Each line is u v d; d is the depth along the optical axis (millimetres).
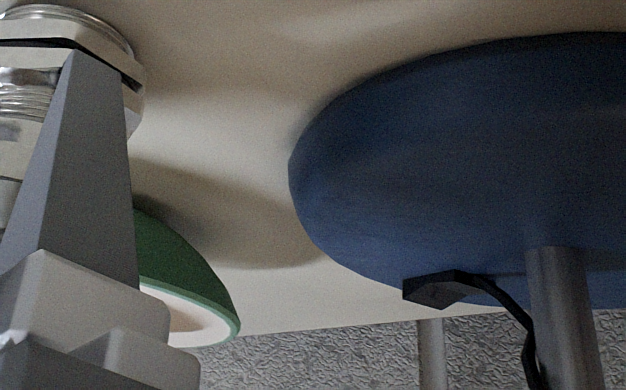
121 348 73
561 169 143
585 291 162
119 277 100
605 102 129
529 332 167
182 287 200
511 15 135
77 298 88
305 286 274
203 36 153
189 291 201
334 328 333
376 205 168
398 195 162
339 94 164
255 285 281
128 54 157
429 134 143
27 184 114
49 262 88
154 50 160
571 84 132
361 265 201
